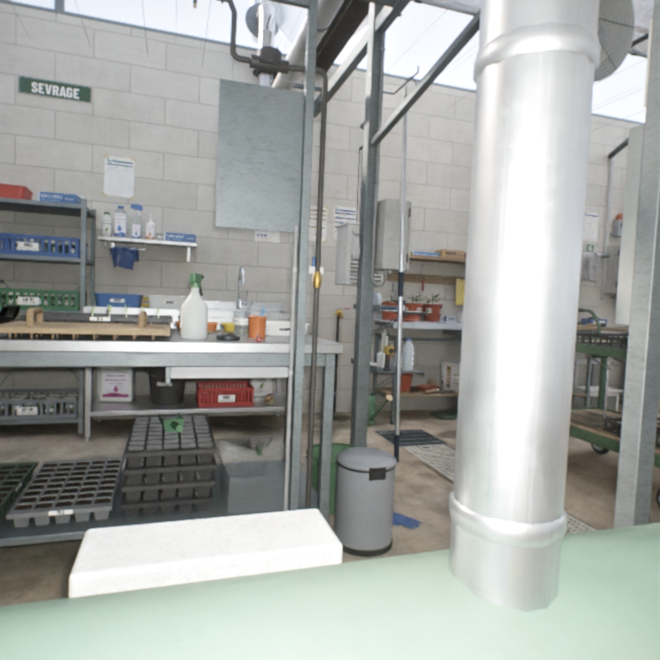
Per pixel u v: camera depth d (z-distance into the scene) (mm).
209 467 1770
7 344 1495
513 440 509
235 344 1699
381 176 4434
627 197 1213
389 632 473
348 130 4314
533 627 500
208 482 1771
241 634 456
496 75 514
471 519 533
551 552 522
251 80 4042
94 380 3840
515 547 513
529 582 515
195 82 3915
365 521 1957
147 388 3960
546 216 494
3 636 439
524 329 502
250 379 3988
